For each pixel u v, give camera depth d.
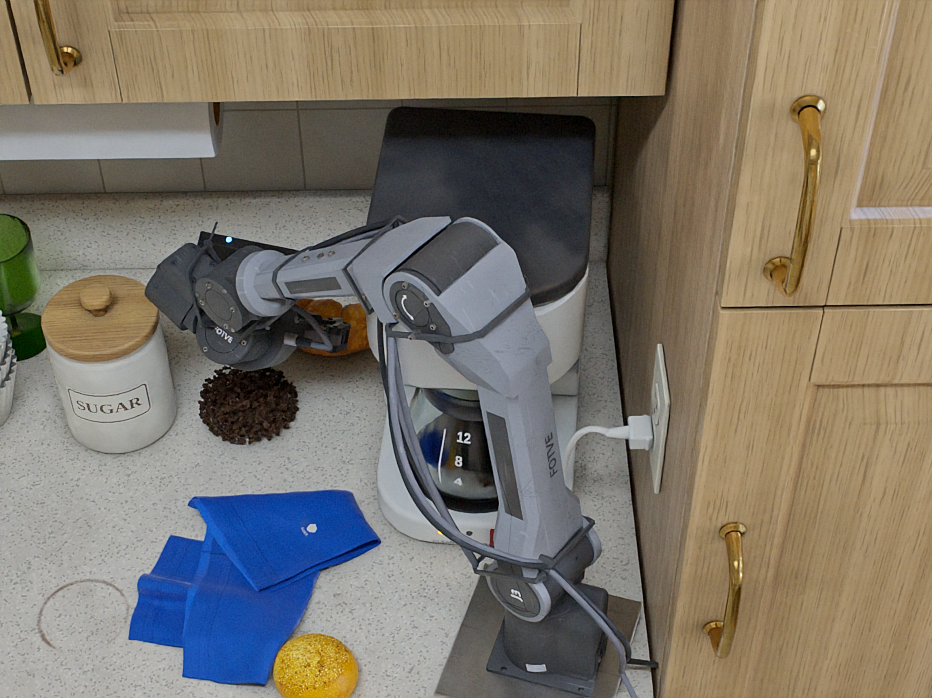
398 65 1.291
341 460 1.656
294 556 1.560
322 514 1.588
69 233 1.811
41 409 1.706
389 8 1.263
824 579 1.325
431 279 1.202
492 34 1.272
